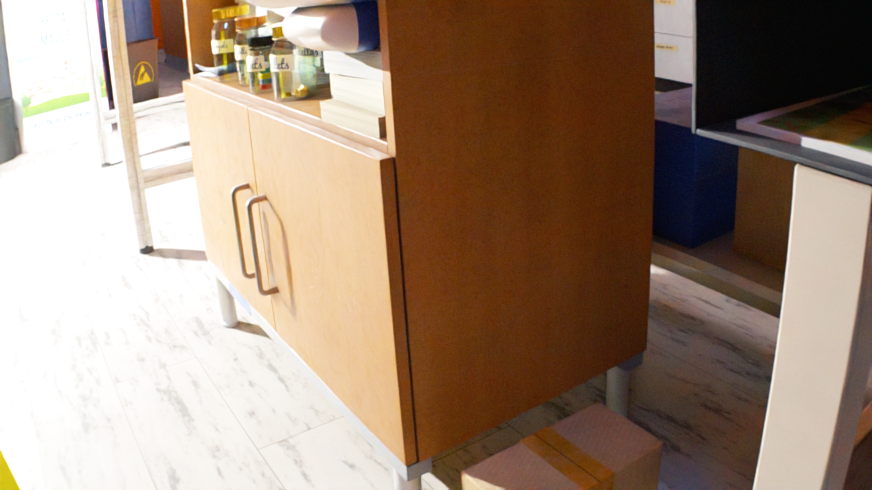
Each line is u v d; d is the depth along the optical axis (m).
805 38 0.524
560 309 1.025
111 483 1.149
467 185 0.884
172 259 2.060
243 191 1.276
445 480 1.144
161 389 1.425
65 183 2.954
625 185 1.039
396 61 0.790
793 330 0.432
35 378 1.471
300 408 1.351
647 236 1.094
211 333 1.637
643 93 1.016
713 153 1.081
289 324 1.215
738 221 1.069
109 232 2.317
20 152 3.690
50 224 2.454
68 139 3.704
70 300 1.841
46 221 2.491
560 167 0.960
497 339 0.972
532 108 0.910
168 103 3.214
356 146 0.871
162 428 1.300
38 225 2.457
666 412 1.256
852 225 0.380
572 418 0.967
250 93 1.207
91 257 2.121
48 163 3.346
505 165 0.908
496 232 0.926
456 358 0.941
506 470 0.881
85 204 2.636
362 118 0.871
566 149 0.958
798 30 0.516
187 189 2.685
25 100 3.537
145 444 1.254
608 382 1.201
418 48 0.801
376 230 0.855
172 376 1.471
